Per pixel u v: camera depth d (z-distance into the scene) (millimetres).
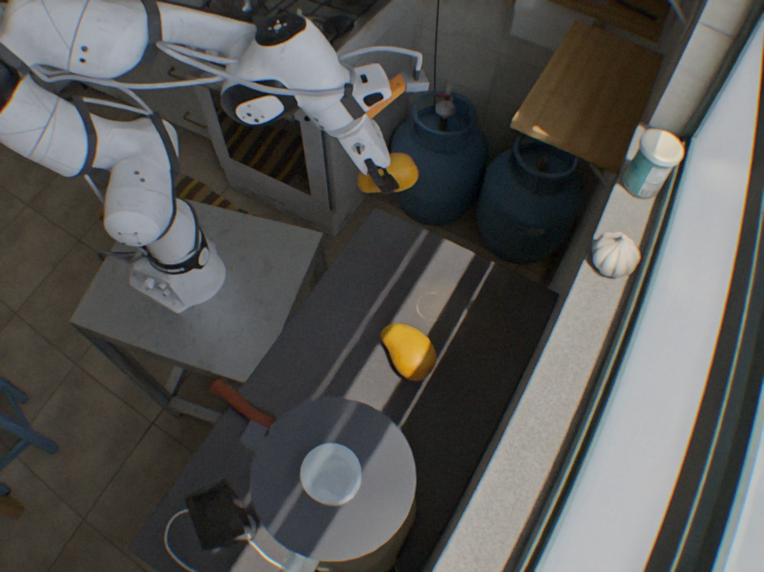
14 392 1670
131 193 816
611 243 590
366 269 1031
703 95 656
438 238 1068
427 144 1830
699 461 219
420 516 808
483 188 1901
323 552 444
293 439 495
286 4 1553
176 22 714
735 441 209
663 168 615
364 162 870
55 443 1658
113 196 816
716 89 612
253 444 492
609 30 1492
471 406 898
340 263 1038
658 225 613
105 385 1793
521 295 1005
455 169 1853
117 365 1341
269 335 1116
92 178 2274
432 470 845
